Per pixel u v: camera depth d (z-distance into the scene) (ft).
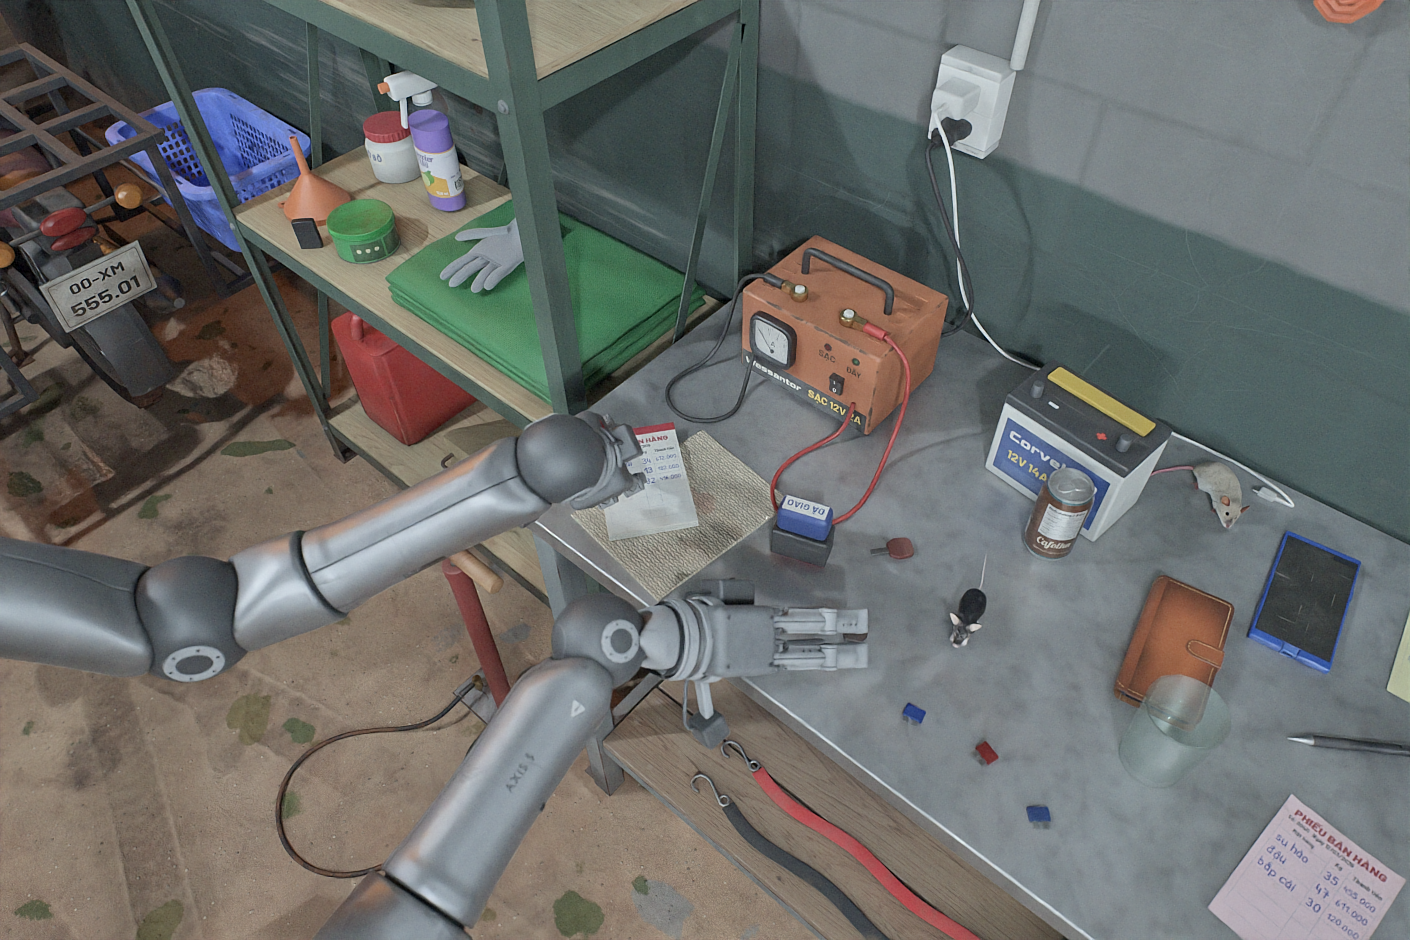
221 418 7.780
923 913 4.514
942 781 2.831
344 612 2.516
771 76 4.120
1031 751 2.892
